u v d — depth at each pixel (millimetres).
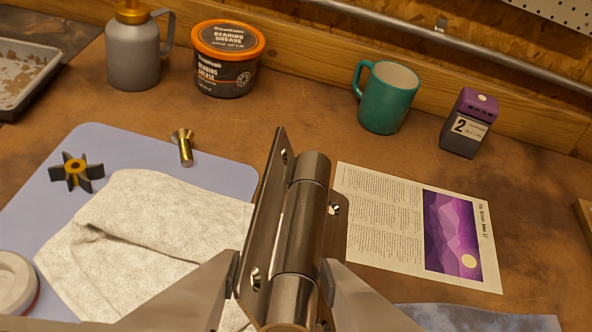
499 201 687
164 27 688
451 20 702
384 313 125
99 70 606
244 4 685
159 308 101
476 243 603
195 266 398
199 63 611
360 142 680
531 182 754
